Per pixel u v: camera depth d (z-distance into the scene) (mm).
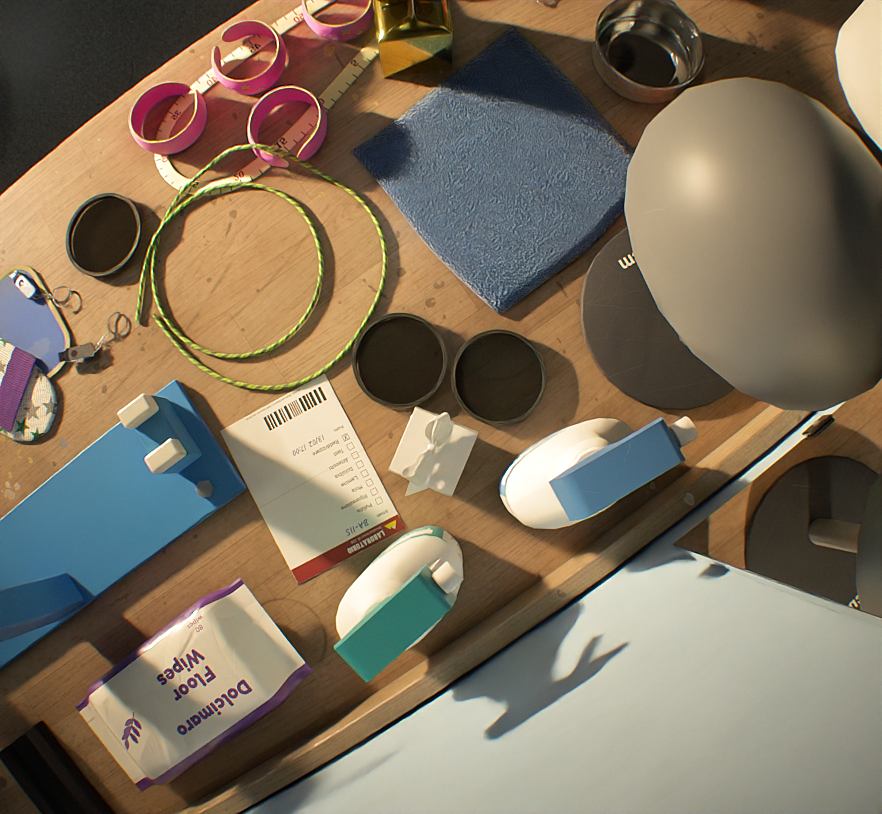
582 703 439
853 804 194
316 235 749
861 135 746
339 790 567
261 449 738
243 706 670
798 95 432
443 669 662
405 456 685
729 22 766
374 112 762
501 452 735
